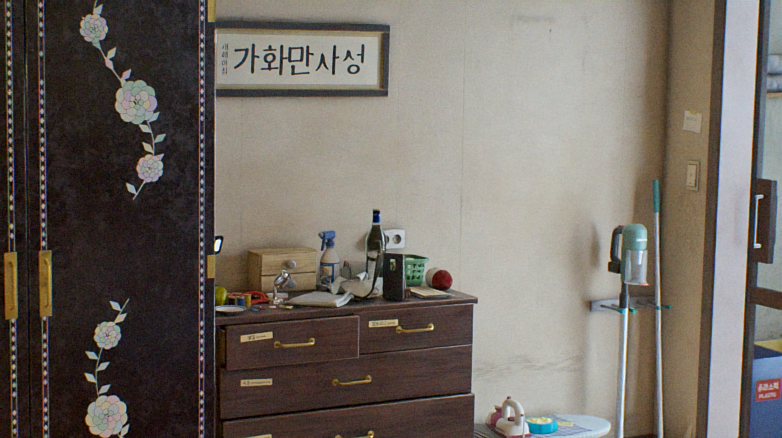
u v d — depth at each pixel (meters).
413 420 5.350
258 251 5.462
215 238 5.302
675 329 6.350
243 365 4.980
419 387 5.374
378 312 5.259
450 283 5.532
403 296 5.353
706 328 6.160
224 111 5.413
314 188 5.618
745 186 6.115
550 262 6.160
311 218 5.627
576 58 6.099
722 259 6.105
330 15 5.564
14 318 4.516
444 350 5.405
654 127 6.326
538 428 5.904
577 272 6.229
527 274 6.114
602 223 6.259
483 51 5.890
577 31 6.086
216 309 5.069
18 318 4.523
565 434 5.914
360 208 5.719
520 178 6.042
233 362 4.962
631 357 6.415
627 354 6.403
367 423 5.263
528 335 6.152
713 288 6.104
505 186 6.013
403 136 5.769
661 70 6.307
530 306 6.139
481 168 5.950
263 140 5.498
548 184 6.109
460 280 5.967
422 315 5.344
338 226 5.684
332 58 5.573
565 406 6.283
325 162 5.627
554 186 6.124
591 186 6.210
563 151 6.124
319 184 5.626
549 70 6.045
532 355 6.173
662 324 6.426
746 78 6.050
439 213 5.885
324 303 5.205
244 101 5.445
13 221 4.481
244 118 5.453
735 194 6.096
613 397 6.396
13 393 4.543
